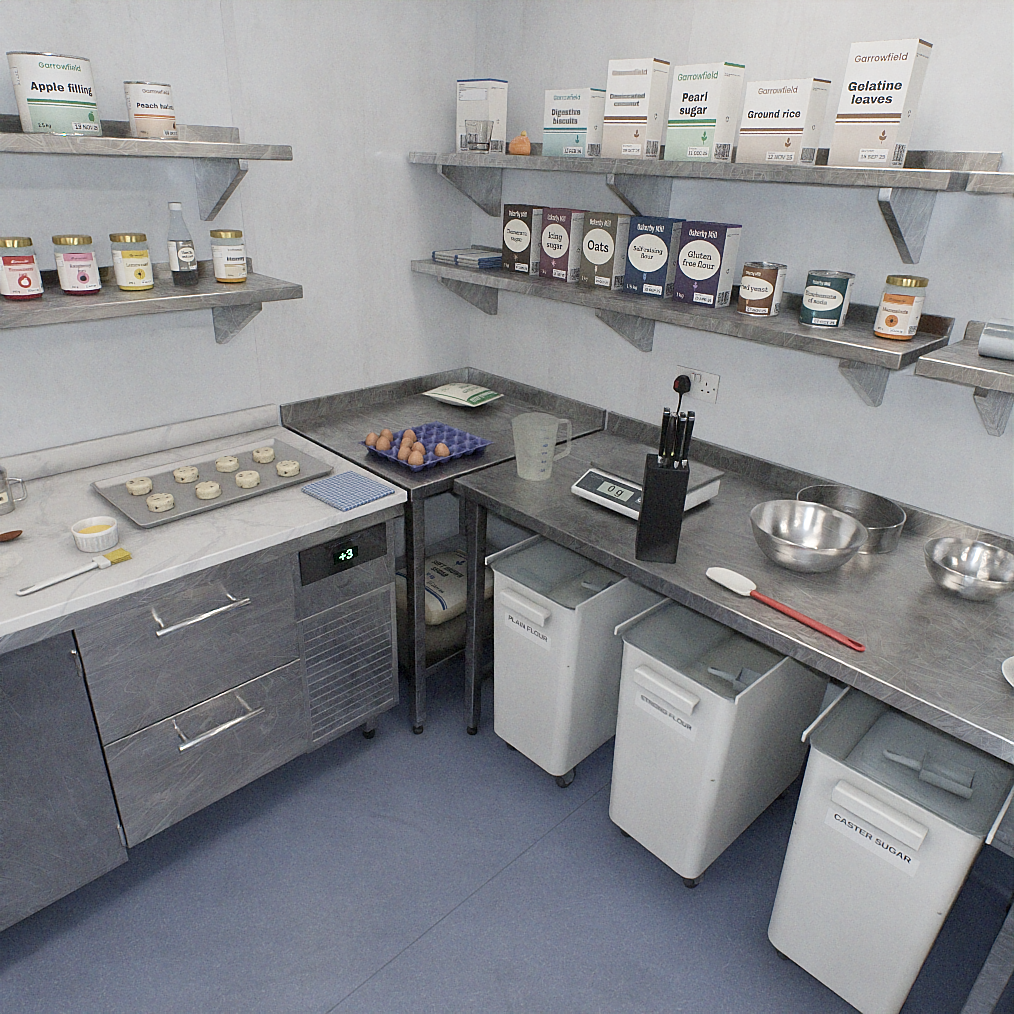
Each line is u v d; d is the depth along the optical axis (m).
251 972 1.692
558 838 2.057
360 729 2.418
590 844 2.043
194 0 1.863
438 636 2.477
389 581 2.104
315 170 2.229
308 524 1.774
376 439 2.187
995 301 1.615
